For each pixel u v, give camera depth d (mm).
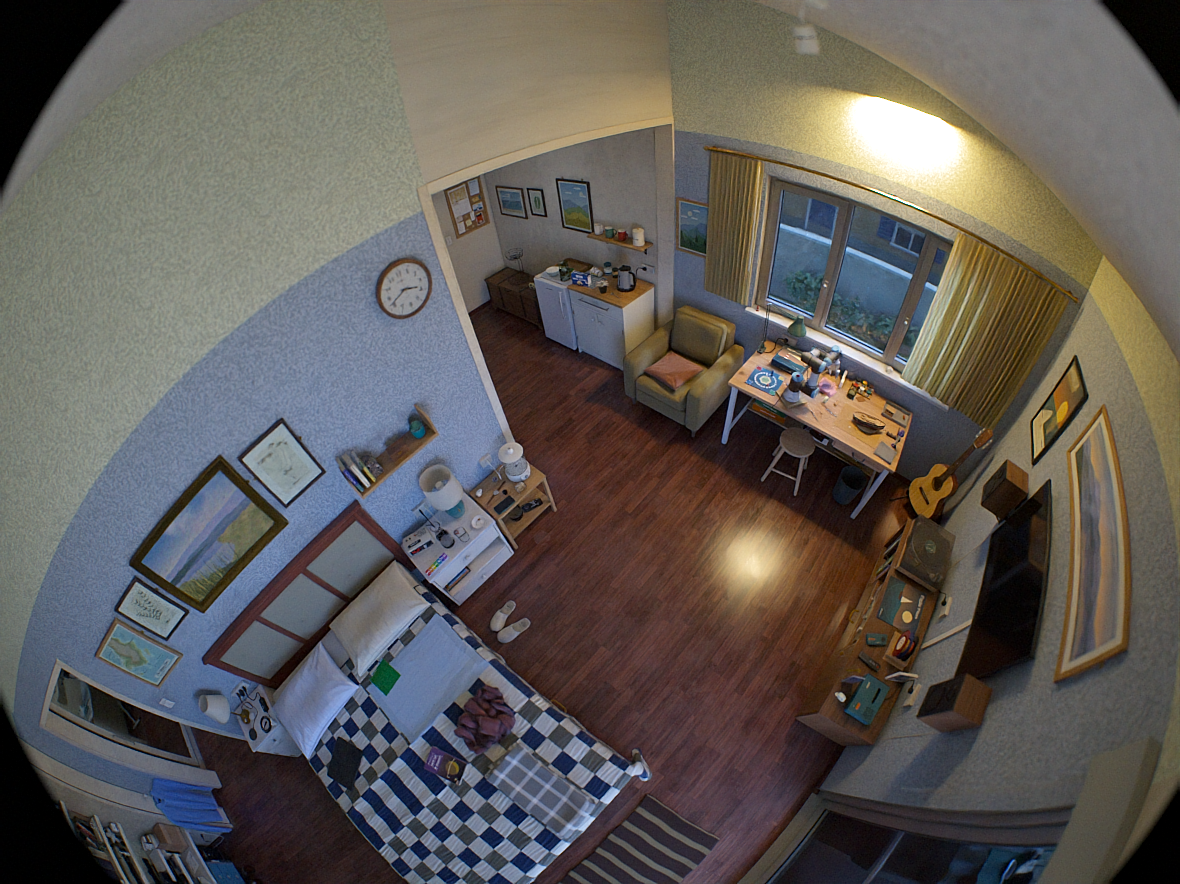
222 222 913
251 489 1493
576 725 1890
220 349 1152
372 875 1417
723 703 2299
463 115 1461
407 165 1424
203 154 682
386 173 1374
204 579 1371
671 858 1642
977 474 2416
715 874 1530
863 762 1570
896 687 1732
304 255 1290
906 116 1430
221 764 1704
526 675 2511
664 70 2113
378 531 2306
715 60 1908
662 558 3004
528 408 4080
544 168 3622
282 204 1088
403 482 2365
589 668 2527
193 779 1283
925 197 1707
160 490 1070
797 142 2043
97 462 731
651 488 3396
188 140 589
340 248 1409
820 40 1393
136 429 896
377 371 1884
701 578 2877
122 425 826
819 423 2732
